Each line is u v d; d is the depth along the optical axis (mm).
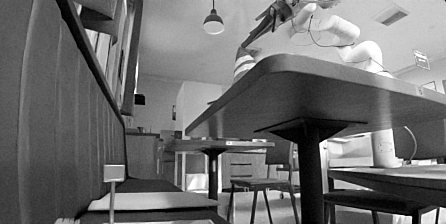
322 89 376
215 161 1781
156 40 3607
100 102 982
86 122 712
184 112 3194
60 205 437
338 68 337
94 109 848
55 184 436
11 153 266
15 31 275
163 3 2744
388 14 2770
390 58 4098
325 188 2009
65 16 526
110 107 1295
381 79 373
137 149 2150
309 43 3421
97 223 467
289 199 3591
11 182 257
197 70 4794
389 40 3464
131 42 2151
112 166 291
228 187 4506
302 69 310
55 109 464
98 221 485
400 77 4607
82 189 606
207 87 3394
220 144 1461
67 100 527
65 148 495
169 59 4281
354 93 395
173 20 3099
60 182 449
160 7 2817
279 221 2197
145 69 4717
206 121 652
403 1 2505
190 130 836
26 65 329
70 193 501
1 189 230
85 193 633
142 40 3593
